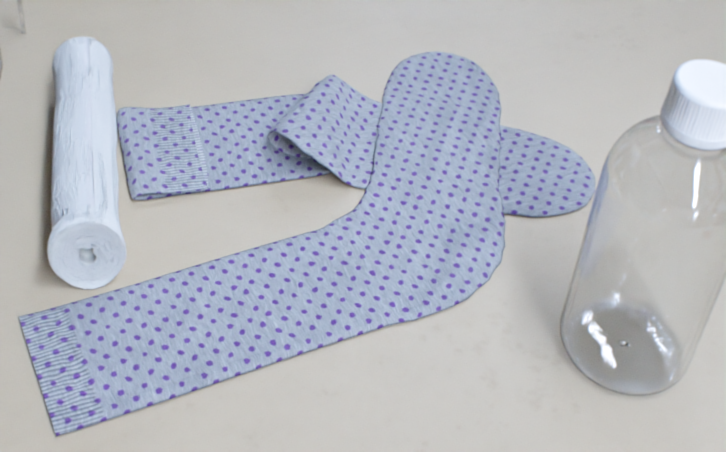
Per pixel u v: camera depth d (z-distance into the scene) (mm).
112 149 539
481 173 576
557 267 537
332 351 493
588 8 699
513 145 597
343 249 535
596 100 633
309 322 501
